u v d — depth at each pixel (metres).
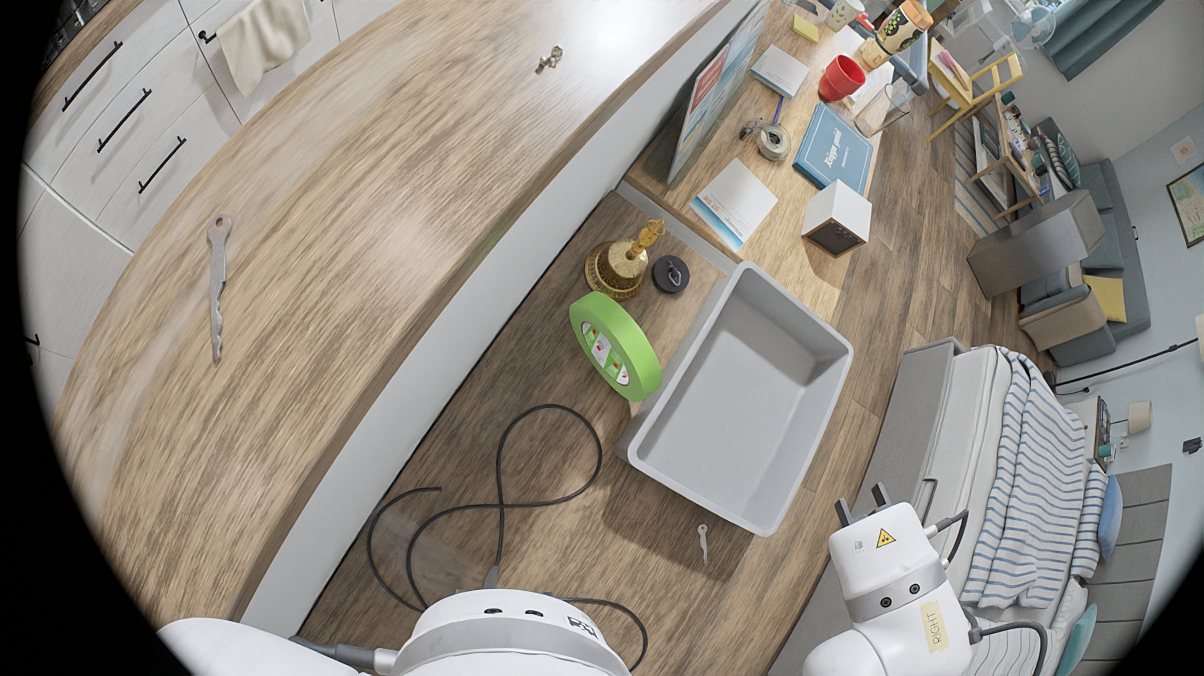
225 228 0.120
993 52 2.534
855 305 1.753
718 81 0.624
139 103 0.446
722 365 0.560
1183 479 0.847
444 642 0.071
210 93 0.675
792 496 0.446
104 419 0.065
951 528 0.946
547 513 0.420
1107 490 1.177
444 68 0.186
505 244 0.222
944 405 1.338
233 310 0.115
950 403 1.311
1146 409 1.311
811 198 0.781
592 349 0.488
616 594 0.402
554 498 0.430
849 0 1.057
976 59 2.854
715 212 0.700
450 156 0.172
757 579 1.172
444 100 0.180
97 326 0.076
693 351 0.476
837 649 0.182
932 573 0.197
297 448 0.109
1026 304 2.315
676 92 0.522
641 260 0.512
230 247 0.121
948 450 1.177
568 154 0.208
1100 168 2.582
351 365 0.129
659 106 0.459
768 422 0.551
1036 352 2.300
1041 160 2.257
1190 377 1.143
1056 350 2.243
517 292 0.414
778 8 1.039
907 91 1.339
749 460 0.521
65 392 0.053
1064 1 2.004
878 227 1.997
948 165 2.562
